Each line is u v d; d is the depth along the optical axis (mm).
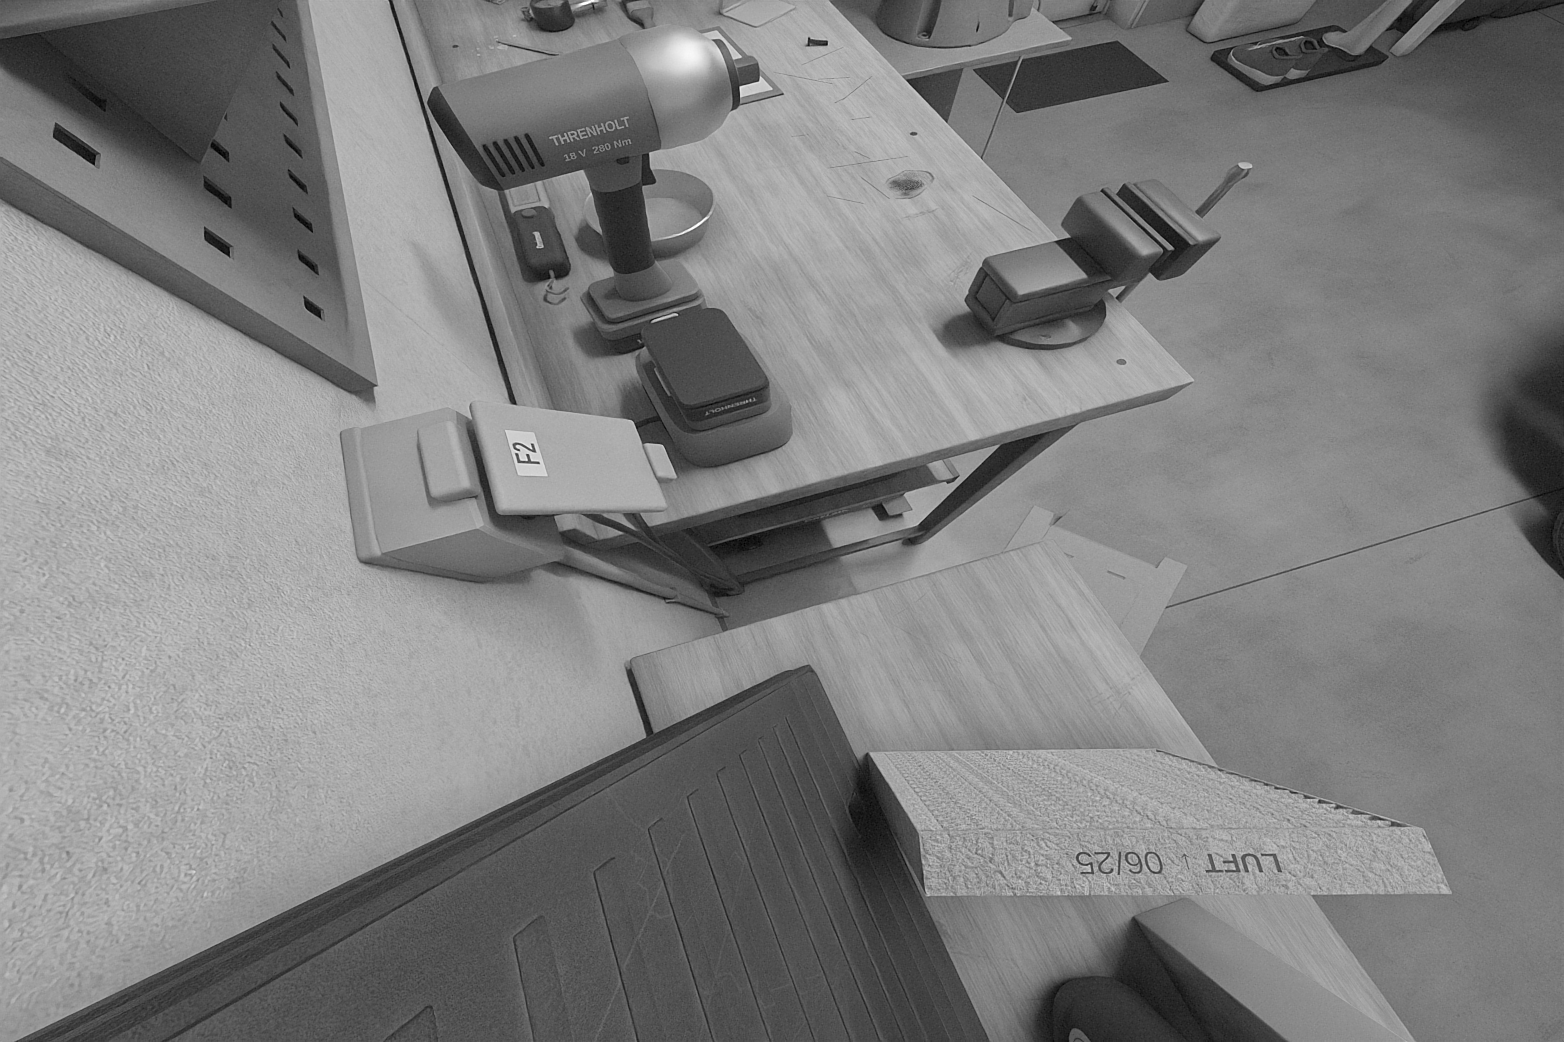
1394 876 211
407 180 457
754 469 458
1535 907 995
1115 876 214
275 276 205
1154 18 2150
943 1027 269
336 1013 74
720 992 143
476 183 614
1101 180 1817
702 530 816
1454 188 1741
